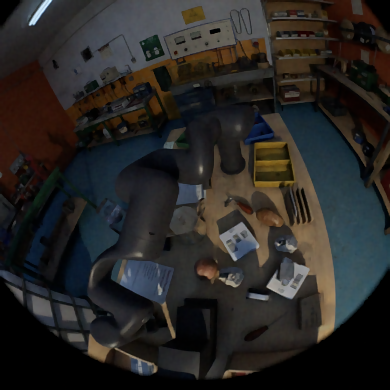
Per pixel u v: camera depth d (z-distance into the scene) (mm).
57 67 2536
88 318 538
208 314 250
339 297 458
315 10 1231
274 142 723
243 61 1837
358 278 465
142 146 2847
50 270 1035
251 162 732
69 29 1949
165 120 3298
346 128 1403
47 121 2904
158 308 354
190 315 256
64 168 3342
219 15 1803
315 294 234
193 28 1861
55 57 2368
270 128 809
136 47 2297
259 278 361
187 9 1788
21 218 1001
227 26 1770
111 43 2242
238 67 1999
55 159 3098
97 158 3126
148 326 221
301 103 2373
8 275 251
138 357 142
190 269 451
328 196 1132
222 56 2260
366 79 824
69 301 544
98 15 1831
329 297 207
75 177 2859
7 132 1799
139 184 262
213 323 254
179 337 206
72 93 3051
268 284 314
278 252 402
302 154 1614
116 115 2610
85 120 2968
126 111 2528
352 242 717
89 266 1276
